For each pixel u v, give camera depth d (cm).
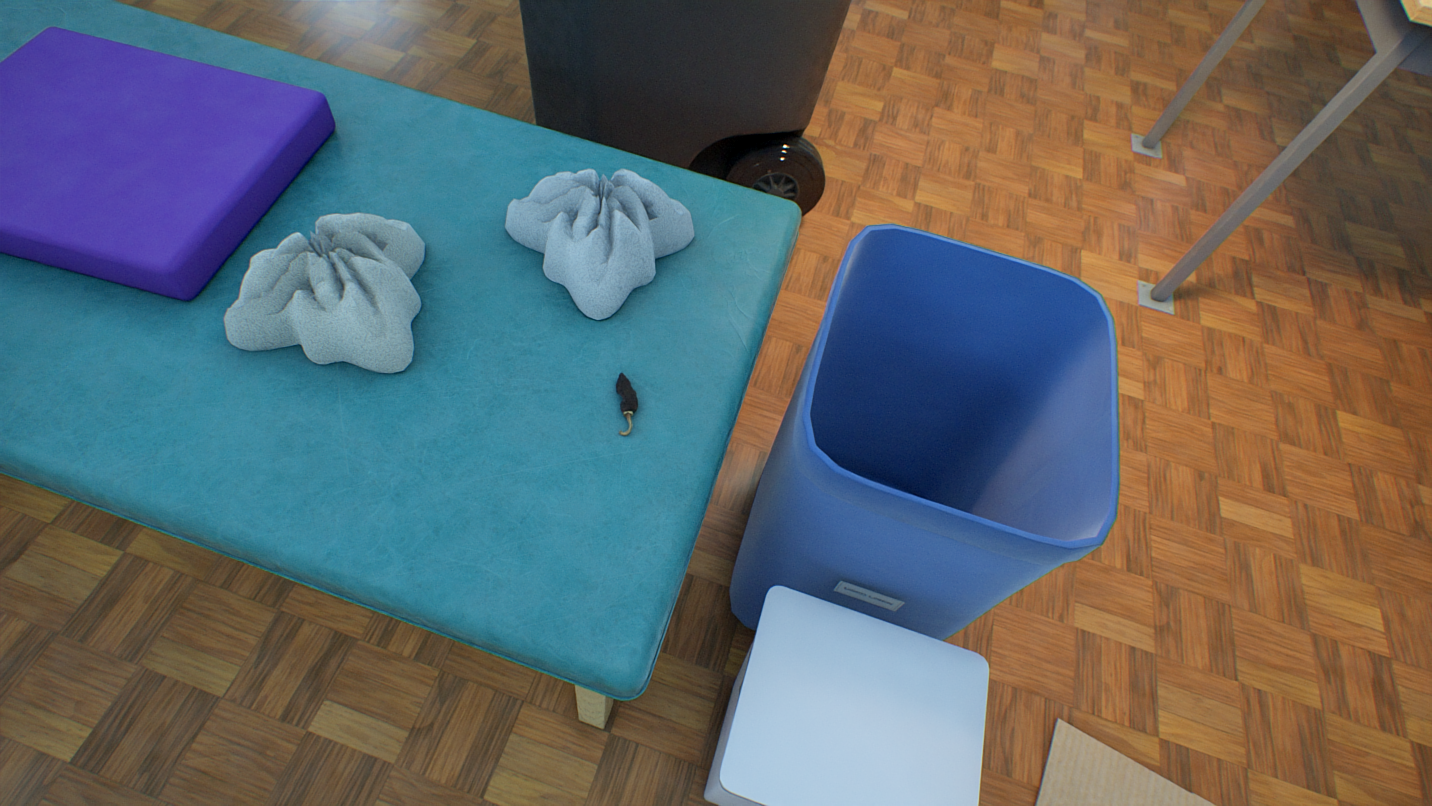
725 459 149.4
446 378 80.3
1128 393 168.9
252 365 78.7
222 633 122.3
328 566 68.4
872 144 209.8
